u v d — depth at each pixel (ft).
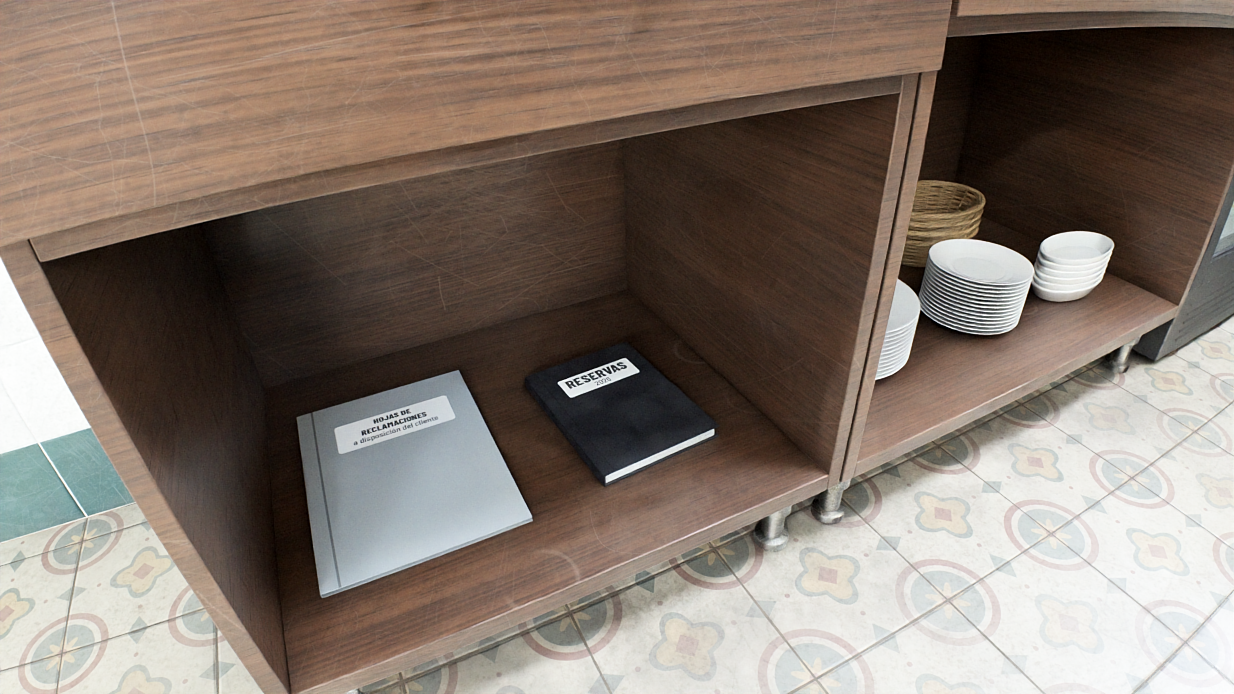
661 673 2.273
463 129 1.148
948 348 3.035
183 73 0.917
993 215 4.224
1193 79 2.876
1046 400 3.405
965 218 3.553
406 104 1.085
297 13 0.947
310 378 3.054
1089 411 3.307
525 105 1.175
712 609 2.481
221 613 1.509
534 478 2.447
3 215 0.886
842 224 1.985
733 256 2.584
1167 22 2.031
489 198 3.040
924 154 4.171
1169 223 3.204
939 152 4.225
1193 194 3.046
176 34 0.888
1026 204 3.978
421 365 3.105
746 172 2.355
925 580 2.529
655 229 3.135
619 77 1.226
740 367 2.768
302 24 0.958
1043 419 3.280
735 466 2.455
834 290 2.101
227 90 0.956
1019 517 2.756
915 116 1.713
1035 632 2.291
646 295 3.439
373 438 2.646
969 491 2.905
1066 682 2.112
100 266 1.295
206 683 2.257
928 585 2.508
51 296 1.032
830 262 2.082
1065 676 2.132
